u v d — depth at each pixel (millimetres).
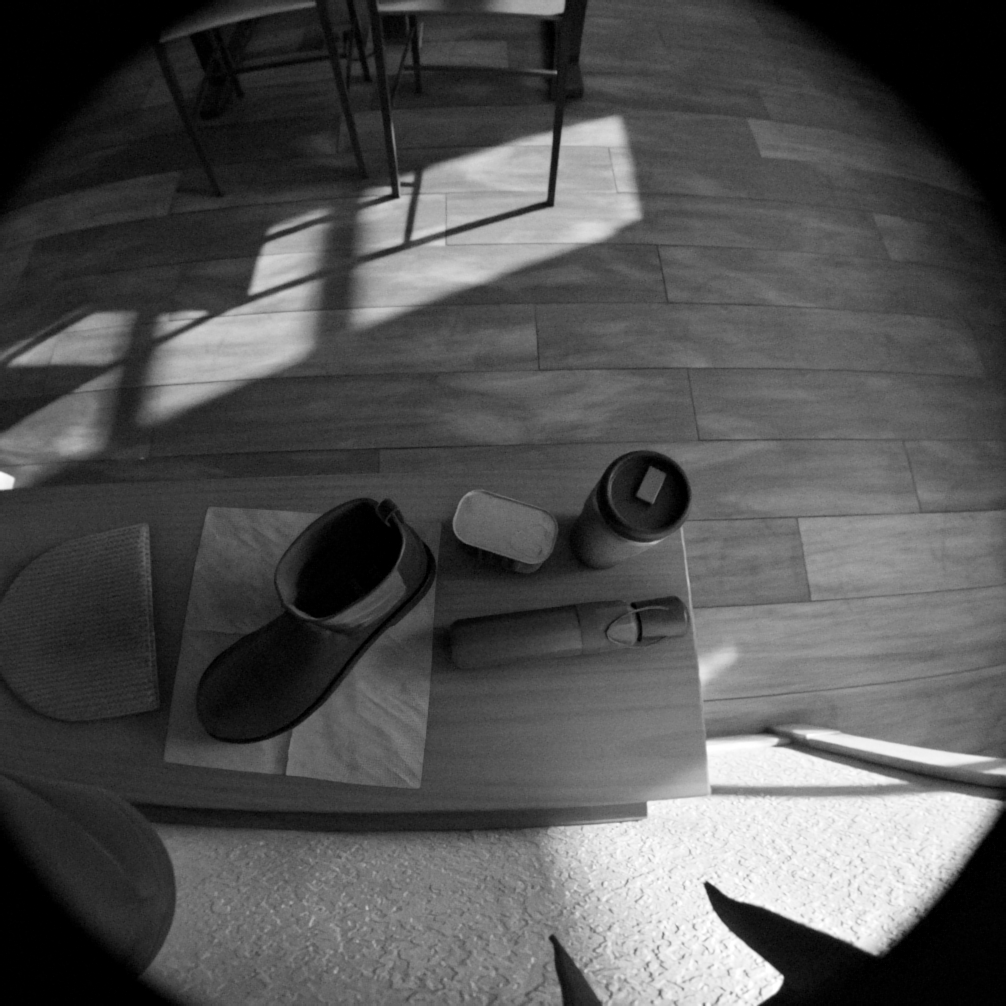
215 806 499
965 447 1116
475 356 1155
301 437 1098
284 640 460
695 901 344
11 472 1071
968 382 1166
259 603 555
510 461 1089
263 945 294
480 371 1145
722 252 1247
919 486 1087
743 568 1033
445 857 458
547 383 1139
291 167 1311
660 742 523
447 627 552
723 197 1301
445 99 1389
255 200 1279
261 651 476
